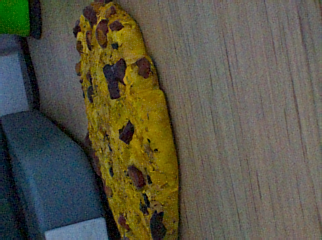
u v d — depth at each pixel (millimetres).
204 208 204
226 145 174
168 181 220
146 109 216
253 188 163
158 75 222
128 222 259
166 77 214
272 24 135
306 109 129
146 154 219
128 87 221
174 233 236
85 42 273
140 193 233
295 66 129
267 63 141
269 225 158
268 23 137
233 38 156
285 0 128
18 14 486
